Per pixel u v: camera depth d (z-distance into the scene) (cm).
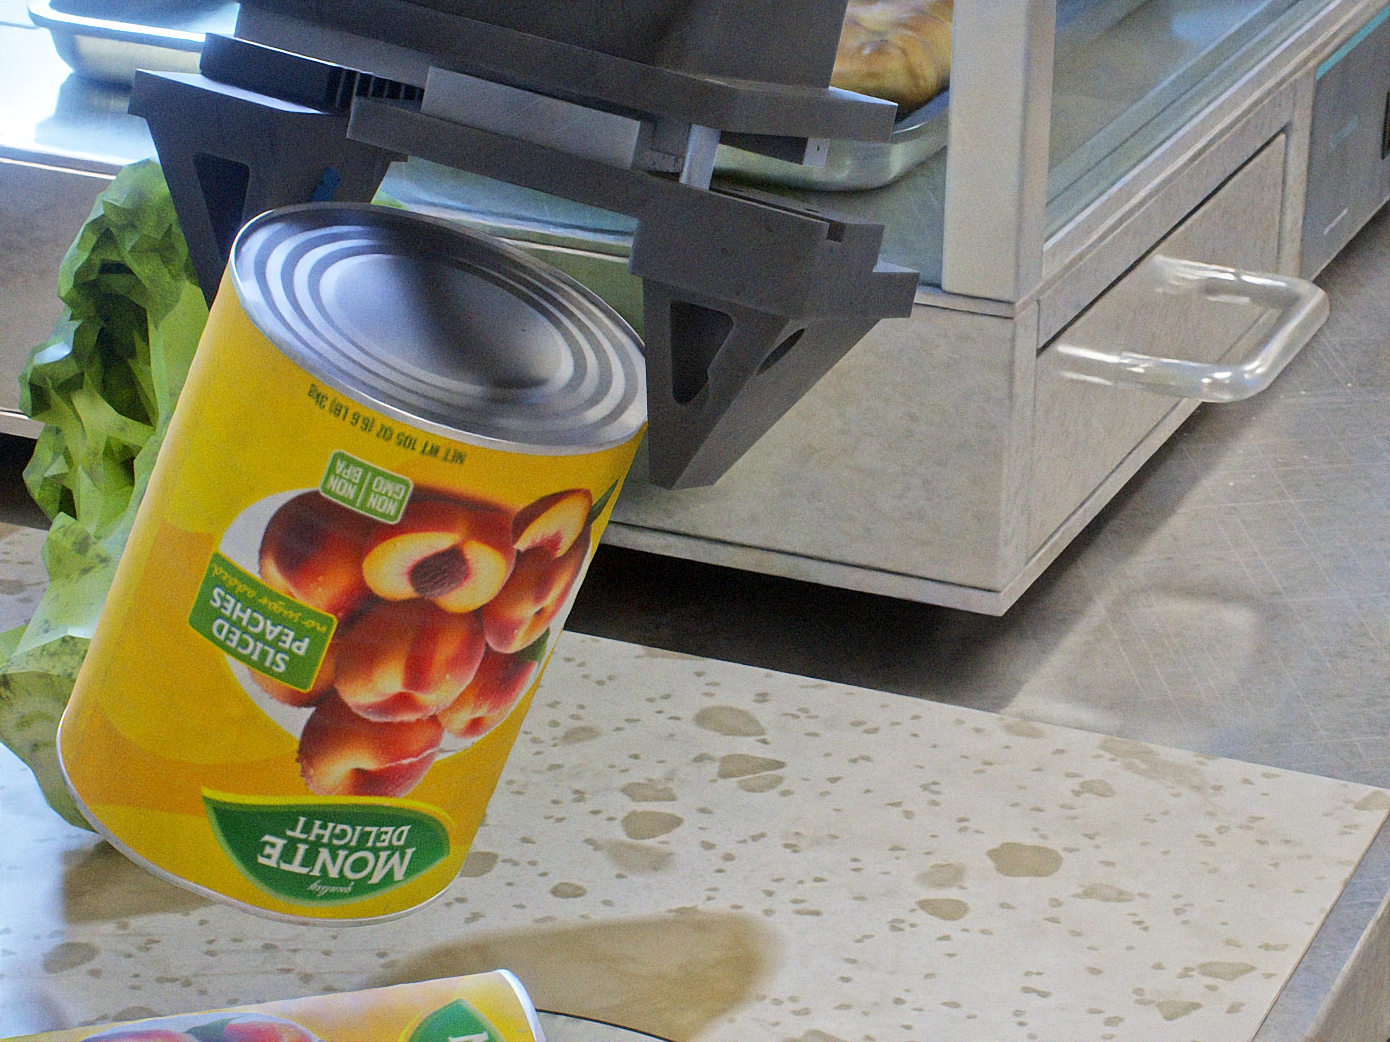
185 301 95.4
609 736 99.0
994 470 102.8
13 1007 84.5
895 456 103.6
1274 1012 87.5
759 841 93.8
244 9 64.9
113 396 98.7
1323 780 98.7
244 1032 67.7
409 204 106.5
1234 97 119.4
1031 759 99.0
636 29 61.7
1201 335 119.9
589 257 104.8
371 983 86.3
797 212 61.6
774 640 105.6
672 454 64.0
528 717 99.8
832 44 66.5
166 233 95.1
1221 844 95.0
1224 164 118.8
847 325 63.8
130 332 98.6
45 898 89.3
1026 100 99.1
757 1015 85.9
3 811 93.3
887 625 107.0
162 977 86.1
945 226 101.0
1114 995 87.5
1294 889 92.9
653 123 62.1
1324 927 91.5
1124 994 87.6
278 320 62.4
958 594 104.4
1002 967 88.5
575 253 104.9
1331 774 99.4
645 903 90.5
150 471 94.3
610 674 102.5
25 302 111.4
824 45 66.2
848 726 100.3
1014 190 99.9
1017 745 99.7
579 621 106.1
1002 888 92.2
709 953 88.4
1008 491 103.0
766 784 96.8
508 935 88.7
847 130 65.3
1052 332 104.4
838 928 89.9
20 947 87.0
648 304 62.5
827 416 103.9
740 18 63.0
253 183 67.0
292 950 87.6
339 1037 67.8
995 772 98.1
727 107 61.0
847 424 103.8
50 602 91.2
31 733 90.1
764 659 104.4
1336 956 90.3
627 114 62.3
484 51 62.3
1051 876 92.9
